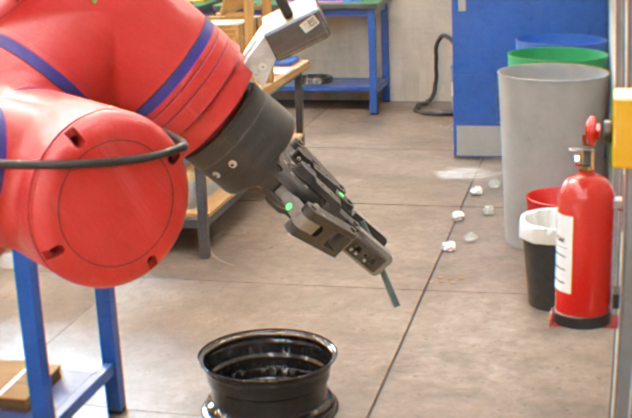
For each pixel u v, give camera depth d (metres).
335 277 5.003
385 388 3.878
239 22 6.511
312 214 0.832
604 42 6.162
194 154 0.845
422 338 4.296
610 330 4.282
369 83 8.401
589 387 3.802
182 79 0.800
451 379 3.926
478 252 5.266
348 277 4.997
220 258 5.309
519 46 6.249
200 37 0.810
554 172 5.093
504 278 4.908
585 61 5.526
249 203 6.212
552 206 4.708
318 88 8.625
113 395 3.716
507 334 4.297
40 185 0.613
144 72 0.792
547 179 5.109
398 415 3.672
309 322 4.497
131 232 0.648
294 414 3.587
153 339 4.368
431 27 8.770
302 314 4.584
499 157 7.049
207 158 0.841
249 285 4.938
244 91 0.825
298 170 0.869
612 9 5.419
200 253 5.300
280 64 6.671
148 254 0.657
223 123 0.834
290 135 0.854
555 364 4.004
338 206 0.878
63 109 0.650
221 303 4.733
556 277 2.977
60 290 4.937
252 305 4.700
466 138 7.009
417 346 4.223
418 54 8.846
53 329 4.488
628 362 2.701
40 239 0.620
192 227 5.282
